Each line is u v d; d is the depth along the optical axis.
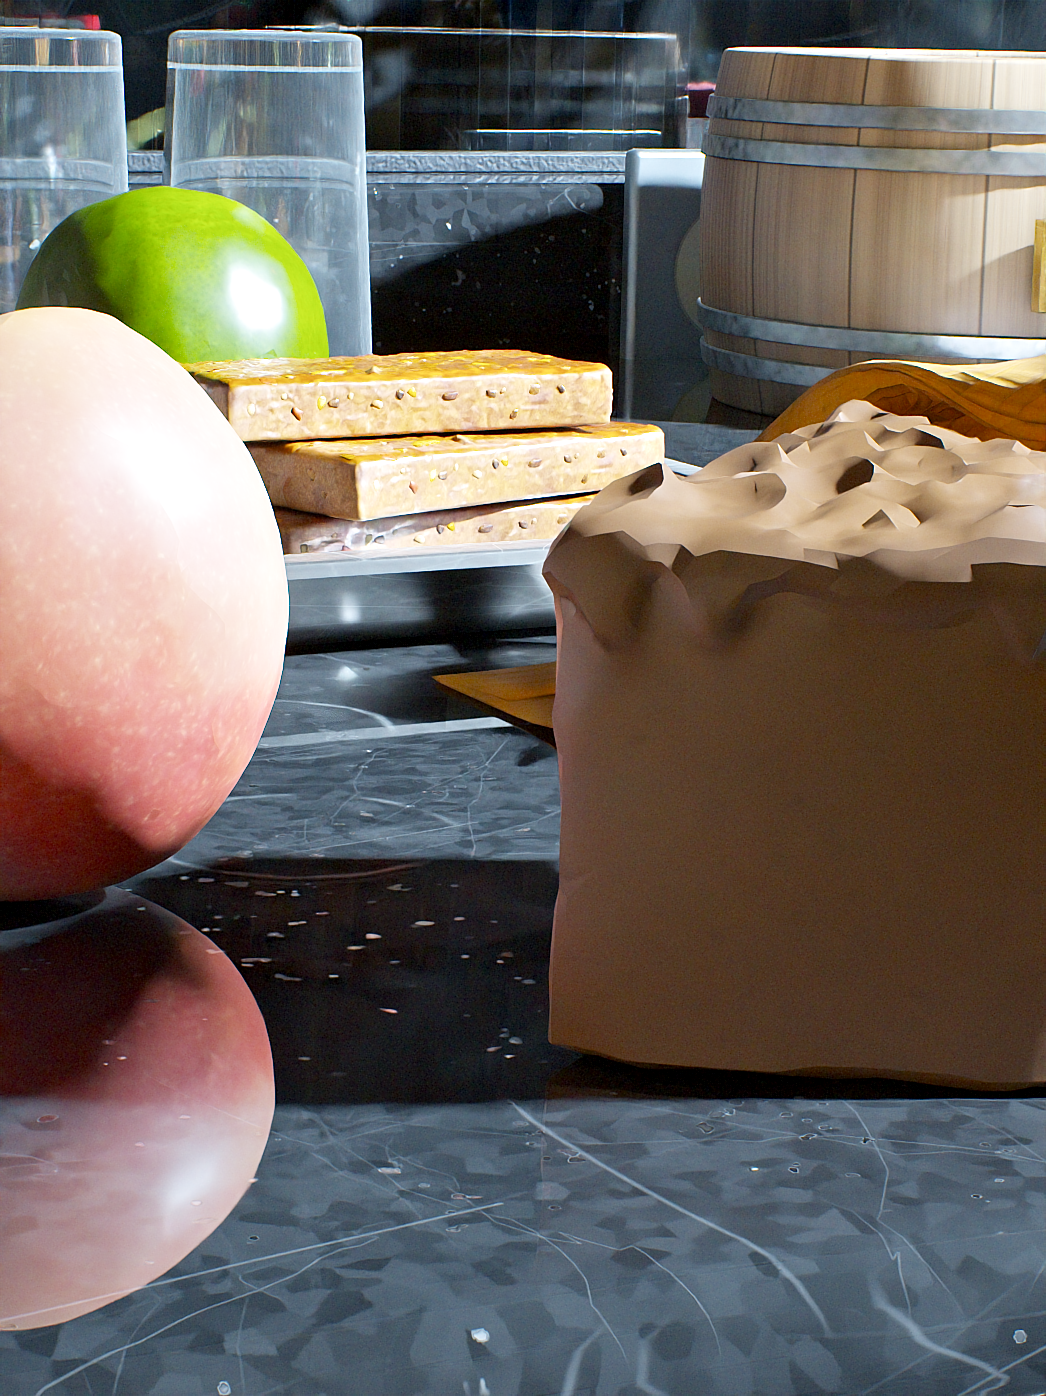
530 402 0.696
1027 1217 0.338
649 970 0.374
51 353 0.416
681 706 0.367
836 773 0.366
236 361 0.706
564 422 0.700
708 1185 0.344
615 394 1.036
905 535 0.362
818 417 0.569
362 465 0.659
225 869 0.463
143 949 0.424
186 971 0.415
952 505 0.370
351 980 0.412
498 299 1.124
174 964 0.418
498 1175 0.345
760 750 0.367
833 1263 0.327
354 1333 0.307
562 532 0.368
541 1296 0.315
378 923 0.438
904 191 0.938
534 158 1.188
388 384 0.681
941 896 0.368
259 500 0.431
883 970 0.371
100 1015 0.396
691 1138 0.358
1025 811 0.366
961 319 0.940
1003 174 0.928
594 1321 0.314
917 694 0.364
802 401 0.574
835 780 0.366
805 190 0.958
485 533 0.692
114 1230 0.327
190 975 0.413
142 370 0.423
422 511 0.673
